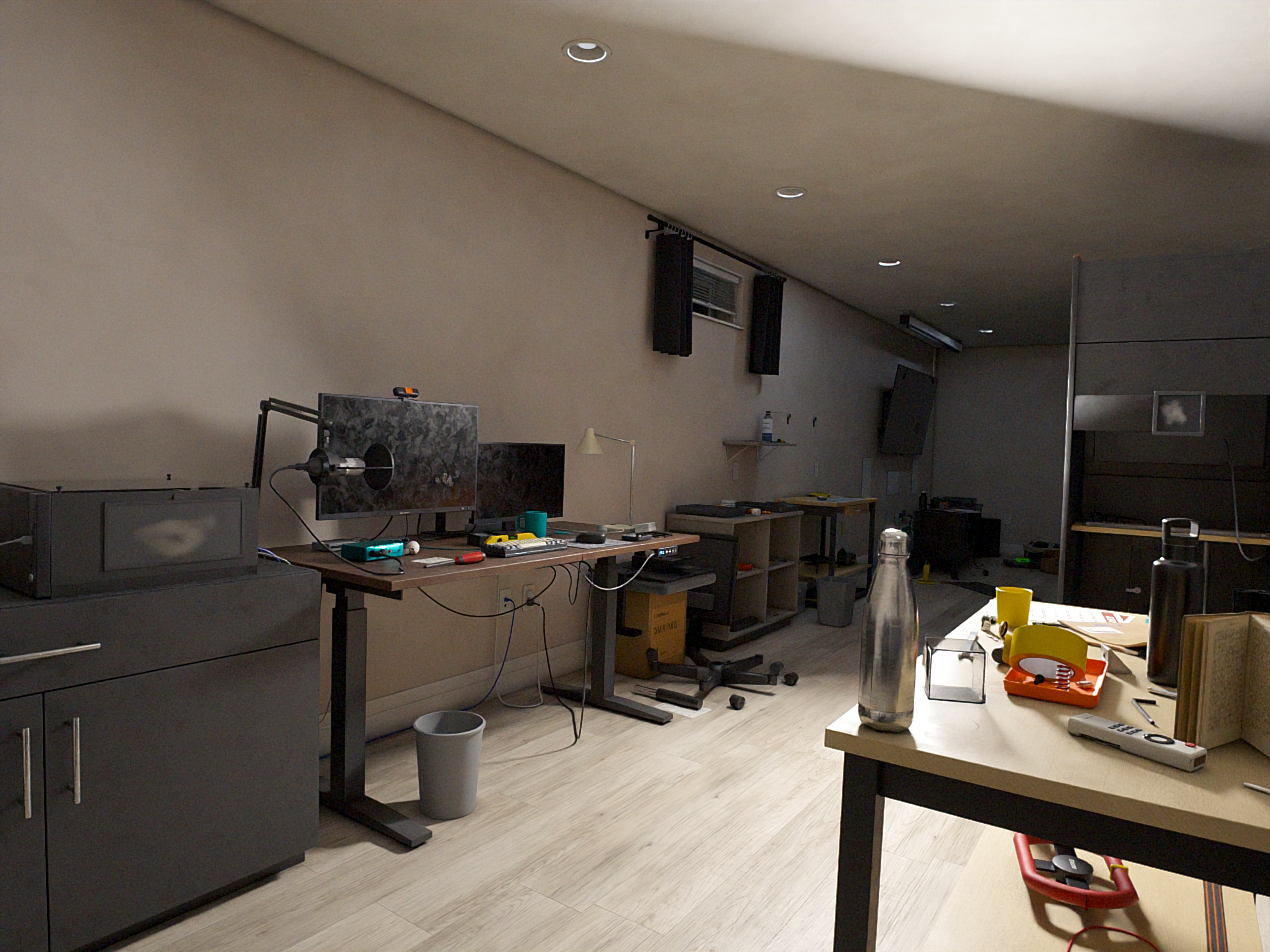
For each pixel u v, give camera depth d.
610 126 3.091
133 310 2.127
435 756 2.225
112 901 1.555
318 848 2.055
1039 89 2.615
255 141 2.387
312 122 2.541
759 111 2.901
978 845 1.748
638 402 4.160
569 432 3.703
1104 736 0.968
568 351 3.670
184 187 2.221
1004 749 0.951
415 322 2.932
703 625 4.278
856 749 0.987
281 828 1.867
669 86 2.723
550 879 1.957
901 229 4.368
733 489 5.092
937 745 0.960
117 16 2.046
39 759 1.443
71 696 1.486
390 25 2.360
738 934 1.754
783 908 1.861
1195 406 2.475
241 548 1.809
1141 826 0.839
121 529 1.594
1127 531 2.724
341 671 2.229
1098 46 2.313
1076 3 2.096
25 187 1.901
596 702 3.268
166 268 2.193
